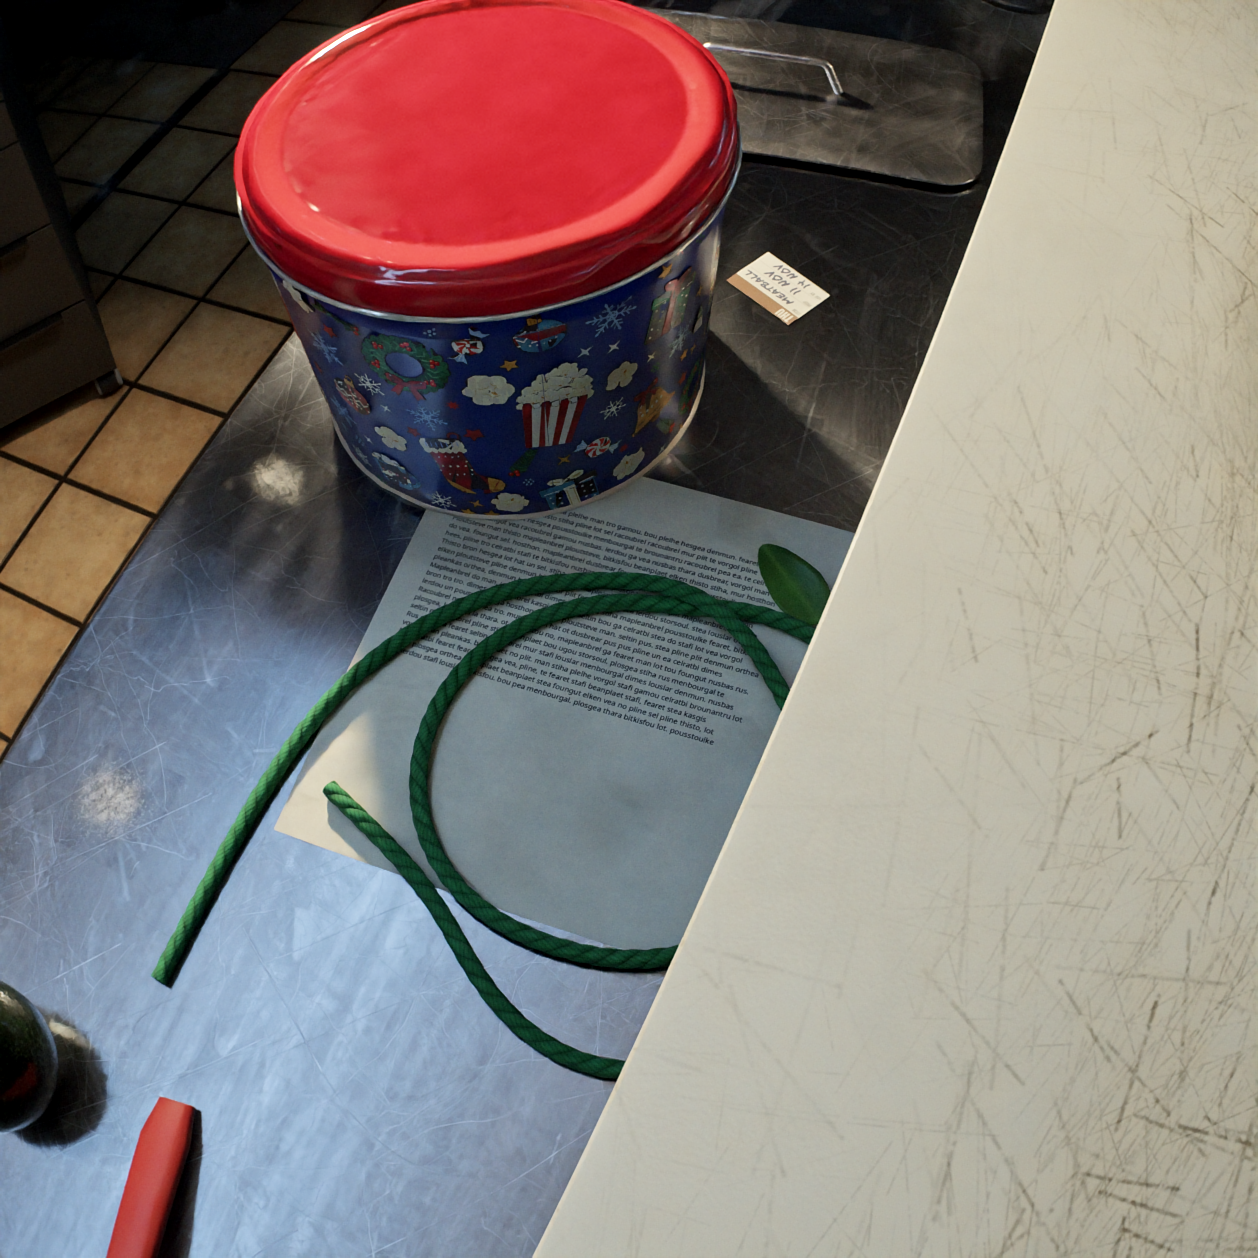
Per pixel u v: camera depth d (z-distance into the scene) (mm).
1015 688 410
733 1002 369
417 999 557
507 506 671
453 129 563
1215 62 591
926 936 371
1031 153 556
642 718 623
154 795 608
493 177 544
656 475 694
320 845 594
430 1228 505
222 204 2120
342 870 588
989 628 424
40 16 2403
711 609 633
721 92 573
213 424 1863
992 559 438
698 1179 342
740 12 920
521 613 654
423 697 632
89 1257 490
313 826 599
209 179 2160
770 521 678
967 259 520
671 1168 344
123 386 1912
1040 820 385
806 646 641
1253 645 404
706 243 577
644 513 682
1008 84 875
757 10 922
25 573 1743
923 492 458
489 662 640
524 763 613
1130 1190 317
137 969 563
